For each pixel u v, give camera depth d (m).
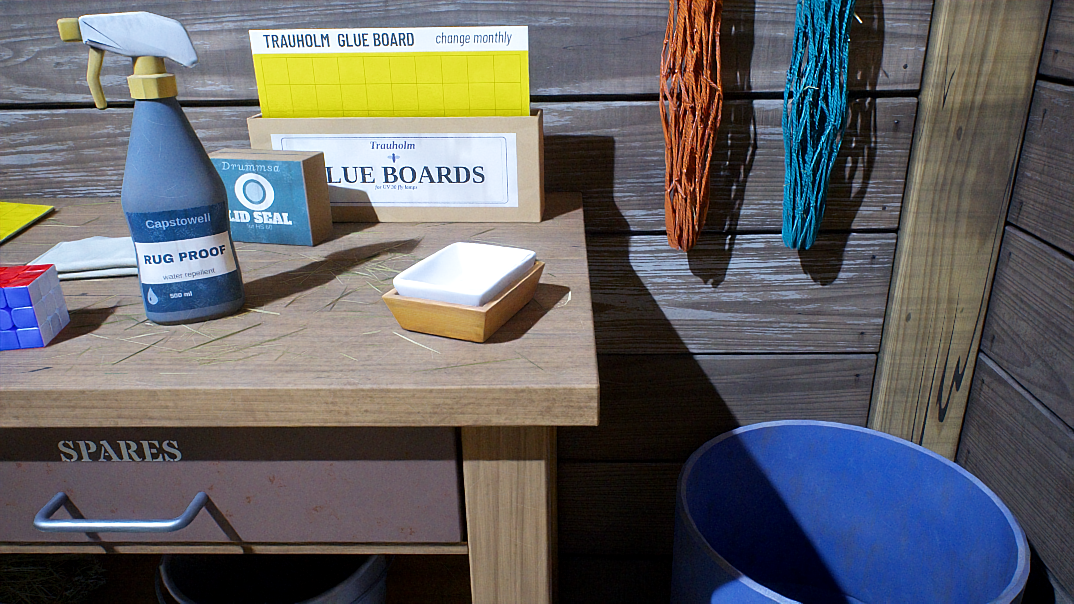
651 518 1.314
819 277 1.145
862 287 1.149
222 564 1.037
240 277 0.700
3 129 1.091
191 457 0.634
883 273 1.140
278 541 0.664
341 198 0.963
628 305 1.169
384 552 0.672
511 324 0.671
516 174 0.935
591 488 1.294
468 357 0.612
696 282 1.153
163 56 0.618
